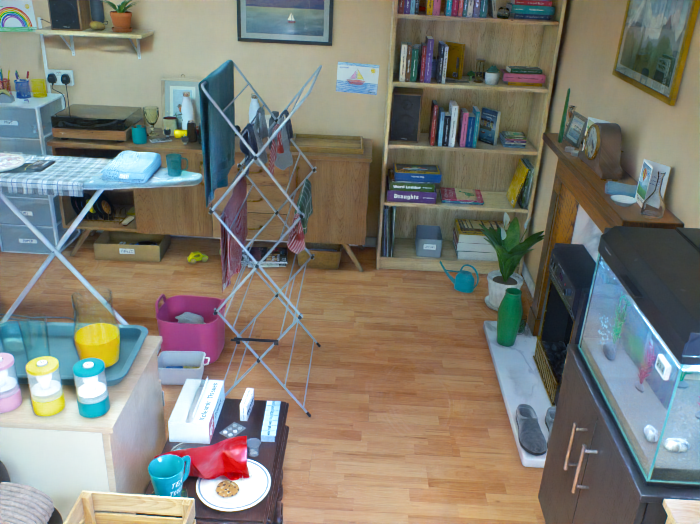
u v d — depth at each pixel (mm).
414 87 4109
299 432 2817
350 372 3228
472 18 3637
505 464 2695
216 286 3967
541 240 3935
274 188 3965
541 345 3203
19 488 1570
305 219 2767
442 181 4350
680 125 2277
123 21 3863
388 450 2740
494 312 3828
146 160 2931
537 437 2710
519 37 3969
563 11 3601
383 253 4282
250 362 3268
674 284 1641
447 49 3731
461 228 4277
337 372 3224
